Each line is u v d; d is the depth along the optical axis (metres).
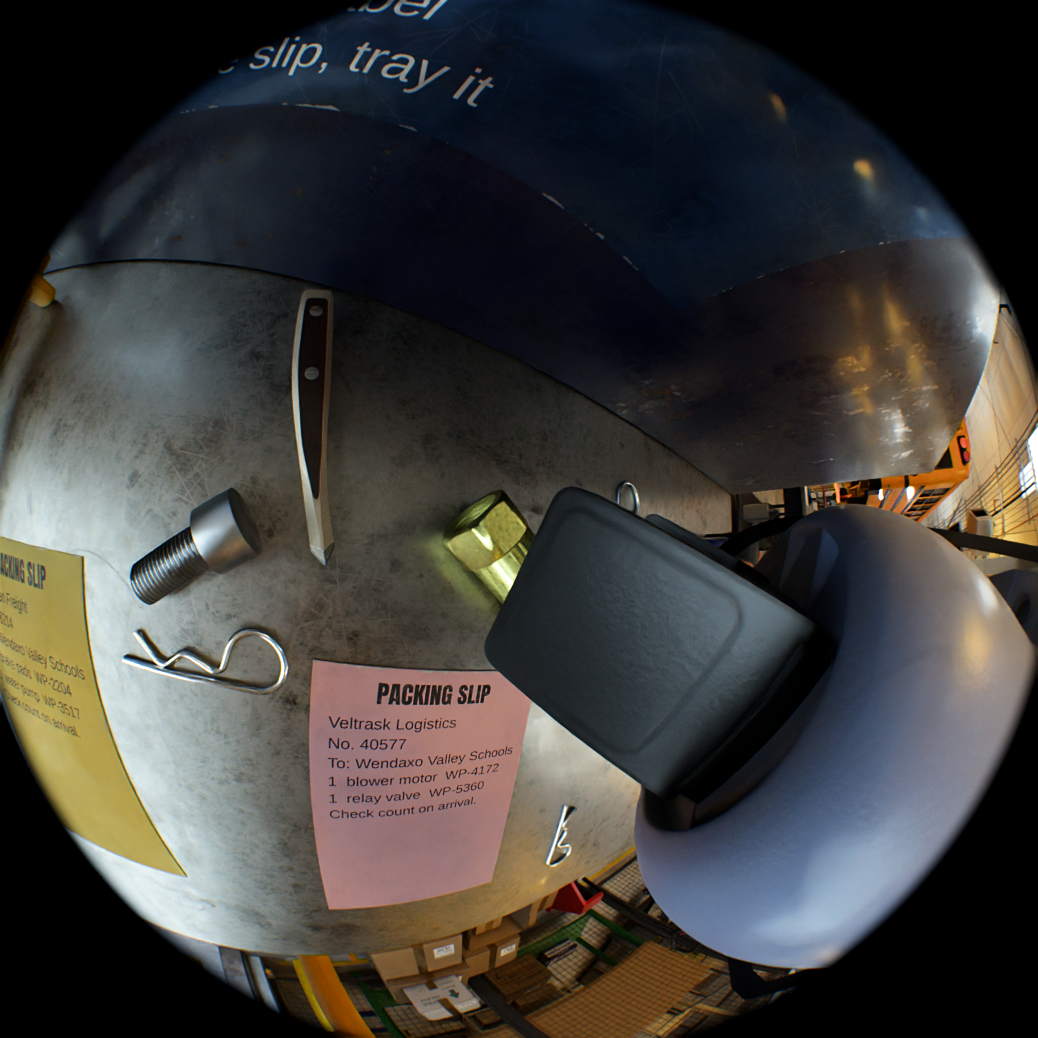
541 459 0.220
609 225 0.097
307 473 0.126
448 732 0.165
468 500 0.186
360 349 0.150
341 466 0.145
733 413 0.232
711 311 0.133
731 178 0.055
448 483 0.179
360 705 0.139
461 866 0.154
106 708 0.050
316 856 0.102
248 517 0.110
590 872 1.638
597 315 0.159
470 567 0.157
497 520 0.149
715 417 0.245
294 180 0.062
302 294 0.128
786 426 0.226
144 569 0.072
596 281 0.133
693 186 0.066
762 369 0.166
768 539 4.435
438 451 0.176
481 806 0.171
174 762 0.070
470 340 0.192
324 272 0.124
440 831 0.151
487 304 0.159
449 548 0.154
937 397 0.087
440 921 0.132
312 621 0.132
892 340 0.082
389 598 0.155
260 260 0.102
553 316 0.165
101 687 0.051
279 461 0.126
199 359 0.097
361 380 0.151
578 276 0.132
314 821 0.109
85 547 0.057
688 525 0.350
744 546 0.053
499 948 0.700
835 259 0.064
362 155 0.060
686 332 0.156
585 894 1.109
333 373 0.142
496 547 0.148
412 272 0.133
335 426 0.143
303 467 0.125
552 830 0.208
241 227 0.075
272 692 0.112
